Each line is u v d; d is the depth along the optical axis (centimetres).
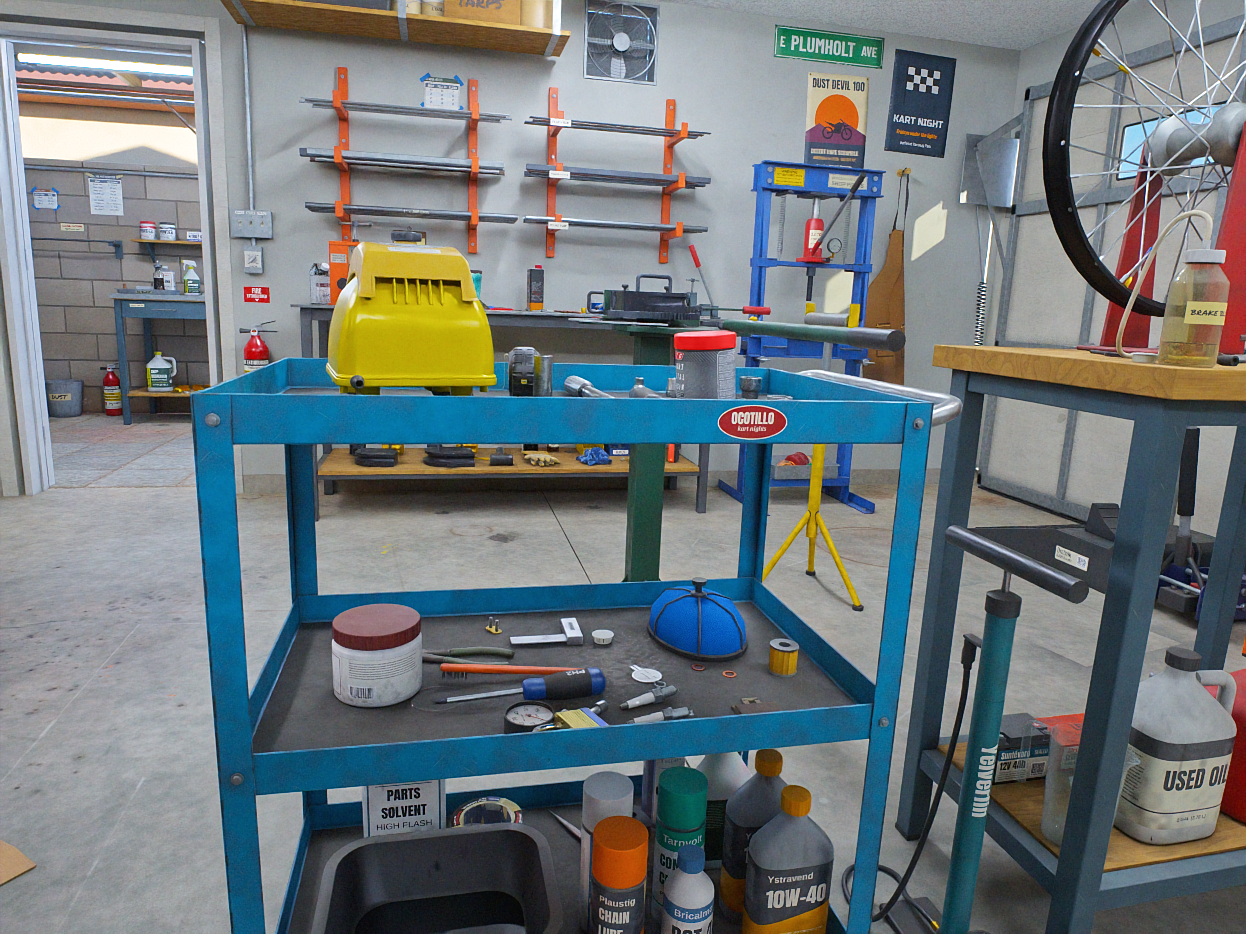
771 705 94.8
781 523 359.0
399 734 86.5
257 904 77.2
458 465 346.0
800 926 97.5
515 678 100.5
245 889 76.7
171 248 584.5
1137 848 115.0
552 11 335.4
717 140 390.9
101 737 166.5
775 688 100.6
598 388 117.8
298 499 111.7
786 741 87.4
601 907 91.9
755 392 116.4
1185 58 321.4
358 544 304.4
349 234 359.3
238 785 74.4
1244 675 125.9
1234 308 118.7
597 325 342.6
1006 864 138.6
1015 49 415.7
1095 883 105.5
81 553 280.8
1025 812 122.9
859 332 144.2
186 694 186.1
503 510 362.4
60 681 189.3
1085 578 288.9
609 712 93.0
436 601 118.8
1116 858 112.7
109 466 419.2
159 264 584.8
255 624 227.2
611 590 124.8
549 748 81.1
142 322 590.0
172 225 570.5
